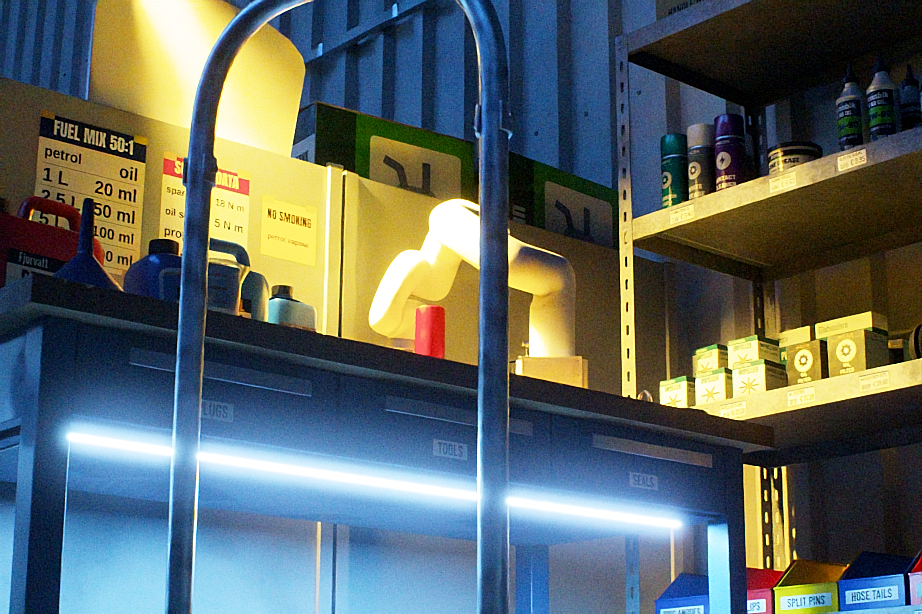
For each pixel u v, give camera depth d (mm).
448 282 3211
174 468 1866
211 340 2328
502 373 1725
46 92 3010
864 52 3792
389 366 2513
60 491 2160
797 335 3719
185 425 1876
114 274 3031
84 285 2198
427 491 2742
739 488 3051
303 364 2462
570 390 2754
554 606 3581
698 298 4152
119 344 2265
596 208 4079
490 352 1729
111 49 3147
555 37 4698
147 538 2968
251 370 2365
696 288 4163
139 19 3189
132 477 2638
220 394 2356
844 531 3687
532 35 4830
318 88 5637
